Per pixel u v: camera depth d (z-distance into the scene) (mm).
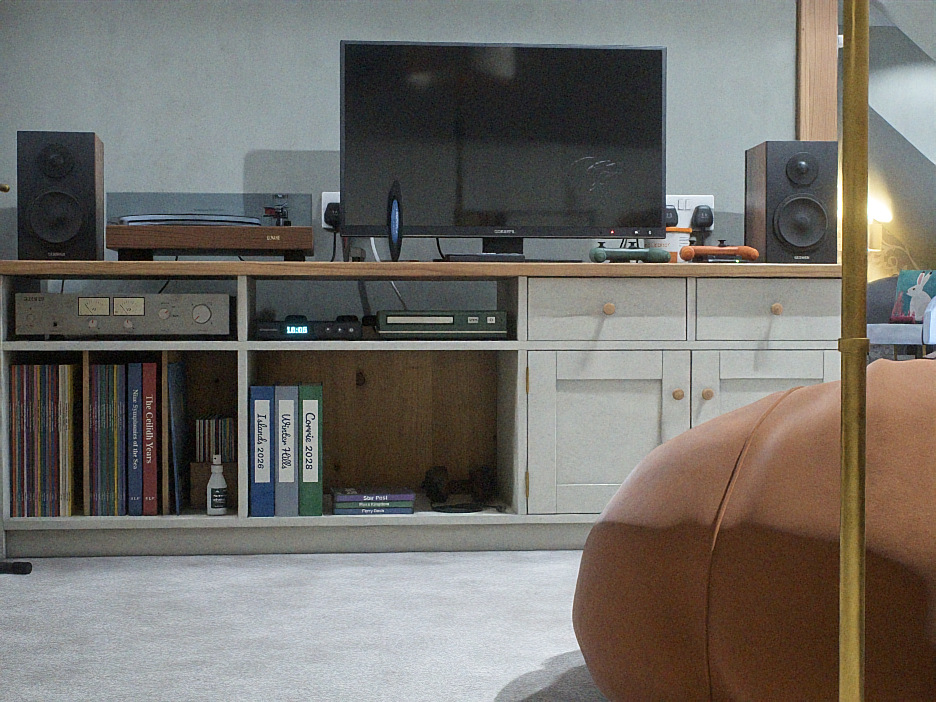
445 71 3207
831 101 3560
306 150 3463
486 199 3223
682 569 1610
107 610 2448
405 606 2483
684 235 3358
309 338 3045
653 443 3087
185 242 2998
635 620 1651
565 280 3055
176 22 3427
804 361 3108
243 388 2997
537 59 3226
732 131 3559
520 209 3230
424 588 2648
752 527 1547
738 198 3565
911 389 1529
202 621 2359
